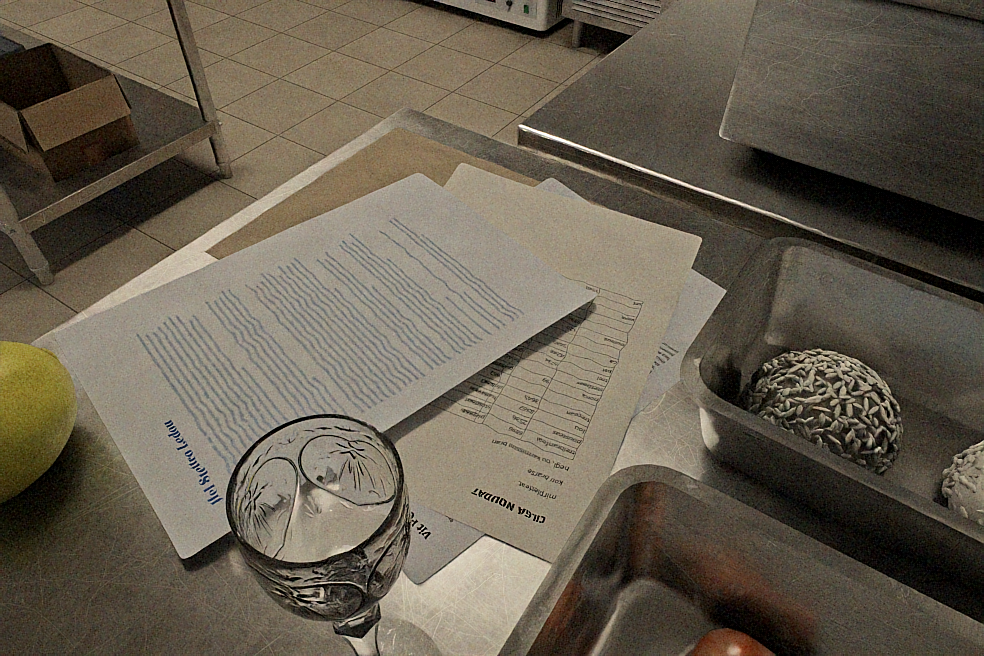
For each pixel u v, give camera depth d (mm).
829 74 523
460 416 405
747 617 313
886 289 406
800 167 603
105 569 338
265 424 398
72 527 353
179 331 449
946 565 329
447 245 513
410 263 498
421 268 494
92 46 2784
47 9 3034
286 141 2307
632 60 746
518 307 467
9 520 355
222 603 327
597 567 298
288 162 2218
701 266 507
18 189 1747
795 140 567
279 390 415
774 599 300
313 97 2523
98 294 1772
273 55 2758
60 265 1848
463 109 2482
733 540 298
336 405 408
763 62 545
